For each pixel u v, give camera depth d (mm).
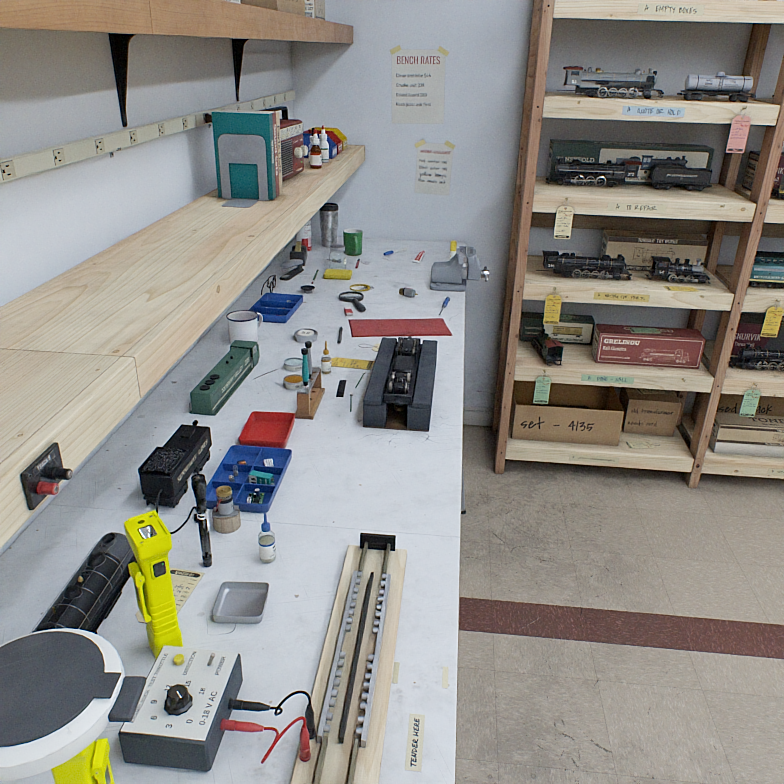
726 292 2710
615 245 2910
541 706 2018
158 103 1663
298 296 2348
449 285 2520
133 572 919
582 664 2160
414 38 2812
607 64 2786
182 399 1697
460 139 2958
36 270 1222
